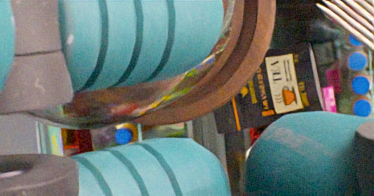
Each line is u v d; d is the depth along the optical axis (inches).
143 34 4.53
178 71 5.03
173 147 5.14
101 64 4.43
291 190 5.04
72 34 4.19
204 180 5.05
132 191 4.65
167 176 4.88
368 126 4.72
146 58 4.65
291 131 5.33
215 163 5.24
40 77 4.04
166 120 16.99
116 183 4.62
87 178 4.55
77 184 4.41
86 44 4.25
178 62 4.90
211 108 16.72
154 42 4.61
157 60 4.73
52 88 4.11
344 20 16.32
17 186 4.02
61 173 4.27
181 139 5.32
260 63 16.63
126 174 4.72
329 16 16.35
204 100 16.68
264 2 16.16
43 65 4.05
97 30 4.28
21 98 3.96
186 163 5.04
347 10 16.25
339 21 16.30
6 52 3.70
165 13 4.62
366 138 4.41
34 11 3.98
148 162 4.89
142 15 4.50
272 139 5.41
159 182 4.81
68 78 4.30
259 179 5.35
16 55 3.94
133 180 4.70
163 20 4.61
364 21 16.19
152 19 4.55
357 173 4.63
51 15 4.08
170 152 5.06
